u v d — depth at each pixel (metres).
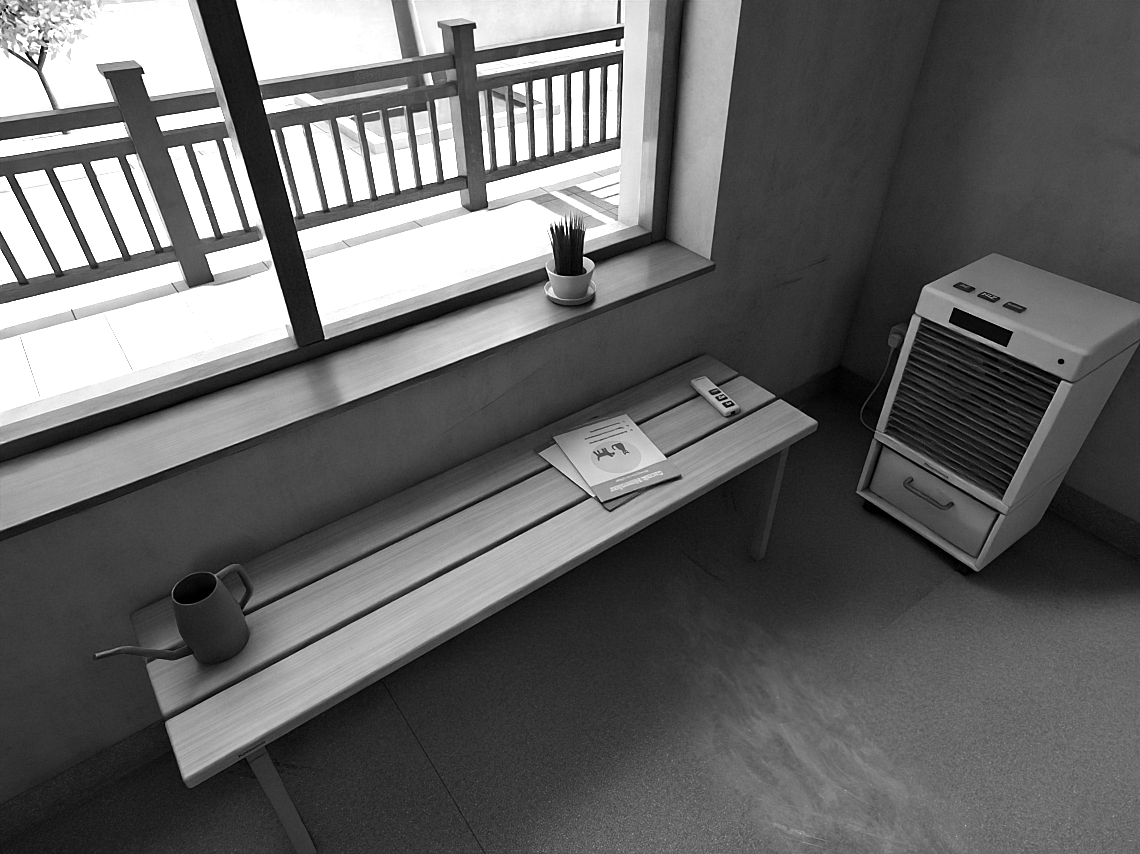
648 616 1.938
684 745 1.665
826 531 2.169
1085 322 1.637
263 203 1.370
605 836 1.518
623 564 2.076
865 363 2.581
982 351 1.725
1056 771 1.622
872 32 1.872
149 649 1.226
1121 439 2.010
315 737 1.689
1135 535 2.072
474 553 1.517
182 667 1.315
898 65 1.999
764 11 1.629
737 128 1.759
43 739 1.476
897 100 2.075
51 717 1.461
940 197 2.152
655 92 1.799
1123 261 1.851
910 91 2.090
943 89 2.037
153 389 1.444
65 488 1.276
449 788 1.596
